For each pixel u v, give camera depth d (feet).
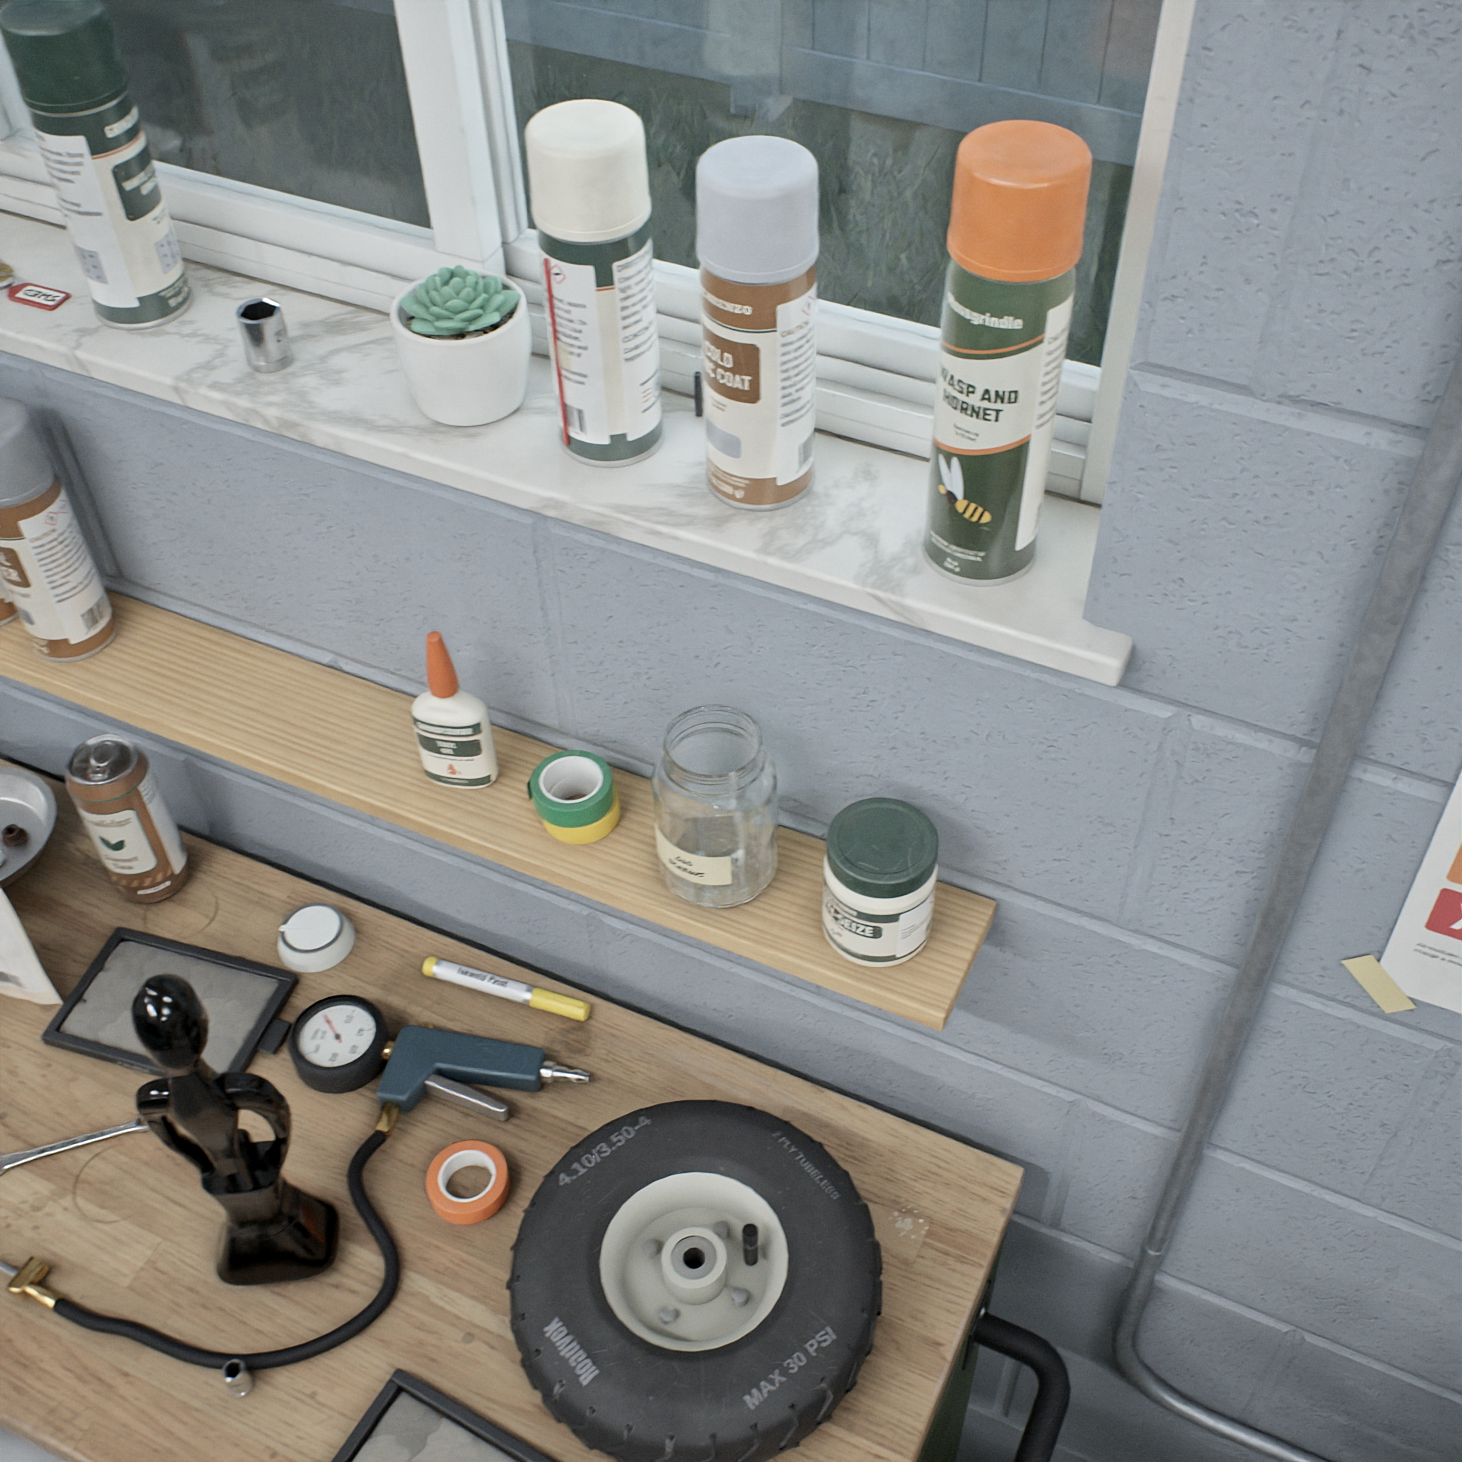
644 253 2.934
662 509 3.120
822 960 3.417
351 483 3.522
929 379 3.239
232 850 4.981
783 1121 3.893
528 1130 4.143
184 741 3.929
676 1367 3.472
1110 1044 3.705
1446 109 2.059
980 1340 4.214
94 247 3.420
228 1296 3.852
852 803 3.334
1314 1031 3.368
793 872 3.578
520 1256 3.662
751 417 2.955
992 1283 4.447
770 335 2.831
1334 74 2.092
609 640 3.500
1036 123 2.509
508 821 3.688
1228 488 2.574
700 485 3.169
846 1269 3.610
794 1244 3.669
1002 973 3.700
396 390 3.397
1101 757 3.099
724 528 3.079
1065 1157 4.123
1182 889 3.250
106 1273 3.895
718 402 2.968
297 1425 3.645
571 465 3.217
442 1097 4.187
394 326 3.180
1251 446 2.505
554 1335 3.516
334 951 4.481
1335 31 2.054
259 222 3.600
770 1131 3.846
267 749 3.849
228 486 3.724
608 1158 3.803
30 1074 4.272
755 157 2.718
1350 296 2.278
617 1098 4.203
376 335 3.538
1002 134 2.490
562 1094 4.213
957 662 3.093
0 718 5.059
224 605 4.070
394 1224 3.972
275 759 3.827
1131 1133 3.909
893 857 3.240
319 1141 4.129
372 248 3.505
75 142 3.249
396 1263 3.867
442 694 3.549
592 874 3.581
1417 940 3.054
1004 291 2.526
